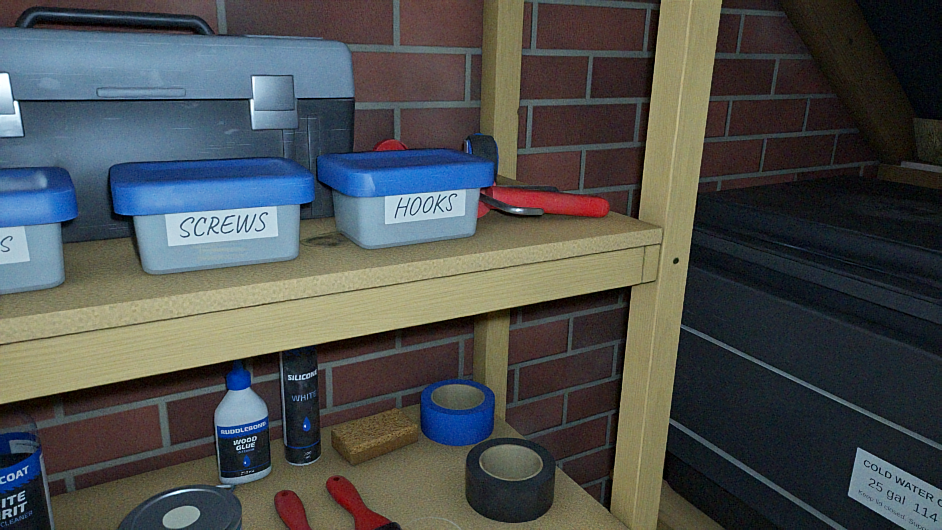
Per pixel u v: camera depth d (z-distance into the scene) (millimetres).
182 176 563
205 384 949
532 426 1279
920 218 989
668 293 773
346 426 1006
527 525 856
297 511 847
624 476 855
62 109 587
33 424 857
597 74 1137
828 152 1495
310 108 692
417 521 857
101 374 500
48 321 472
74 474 897
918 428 819
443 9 974
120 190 511
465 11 991
